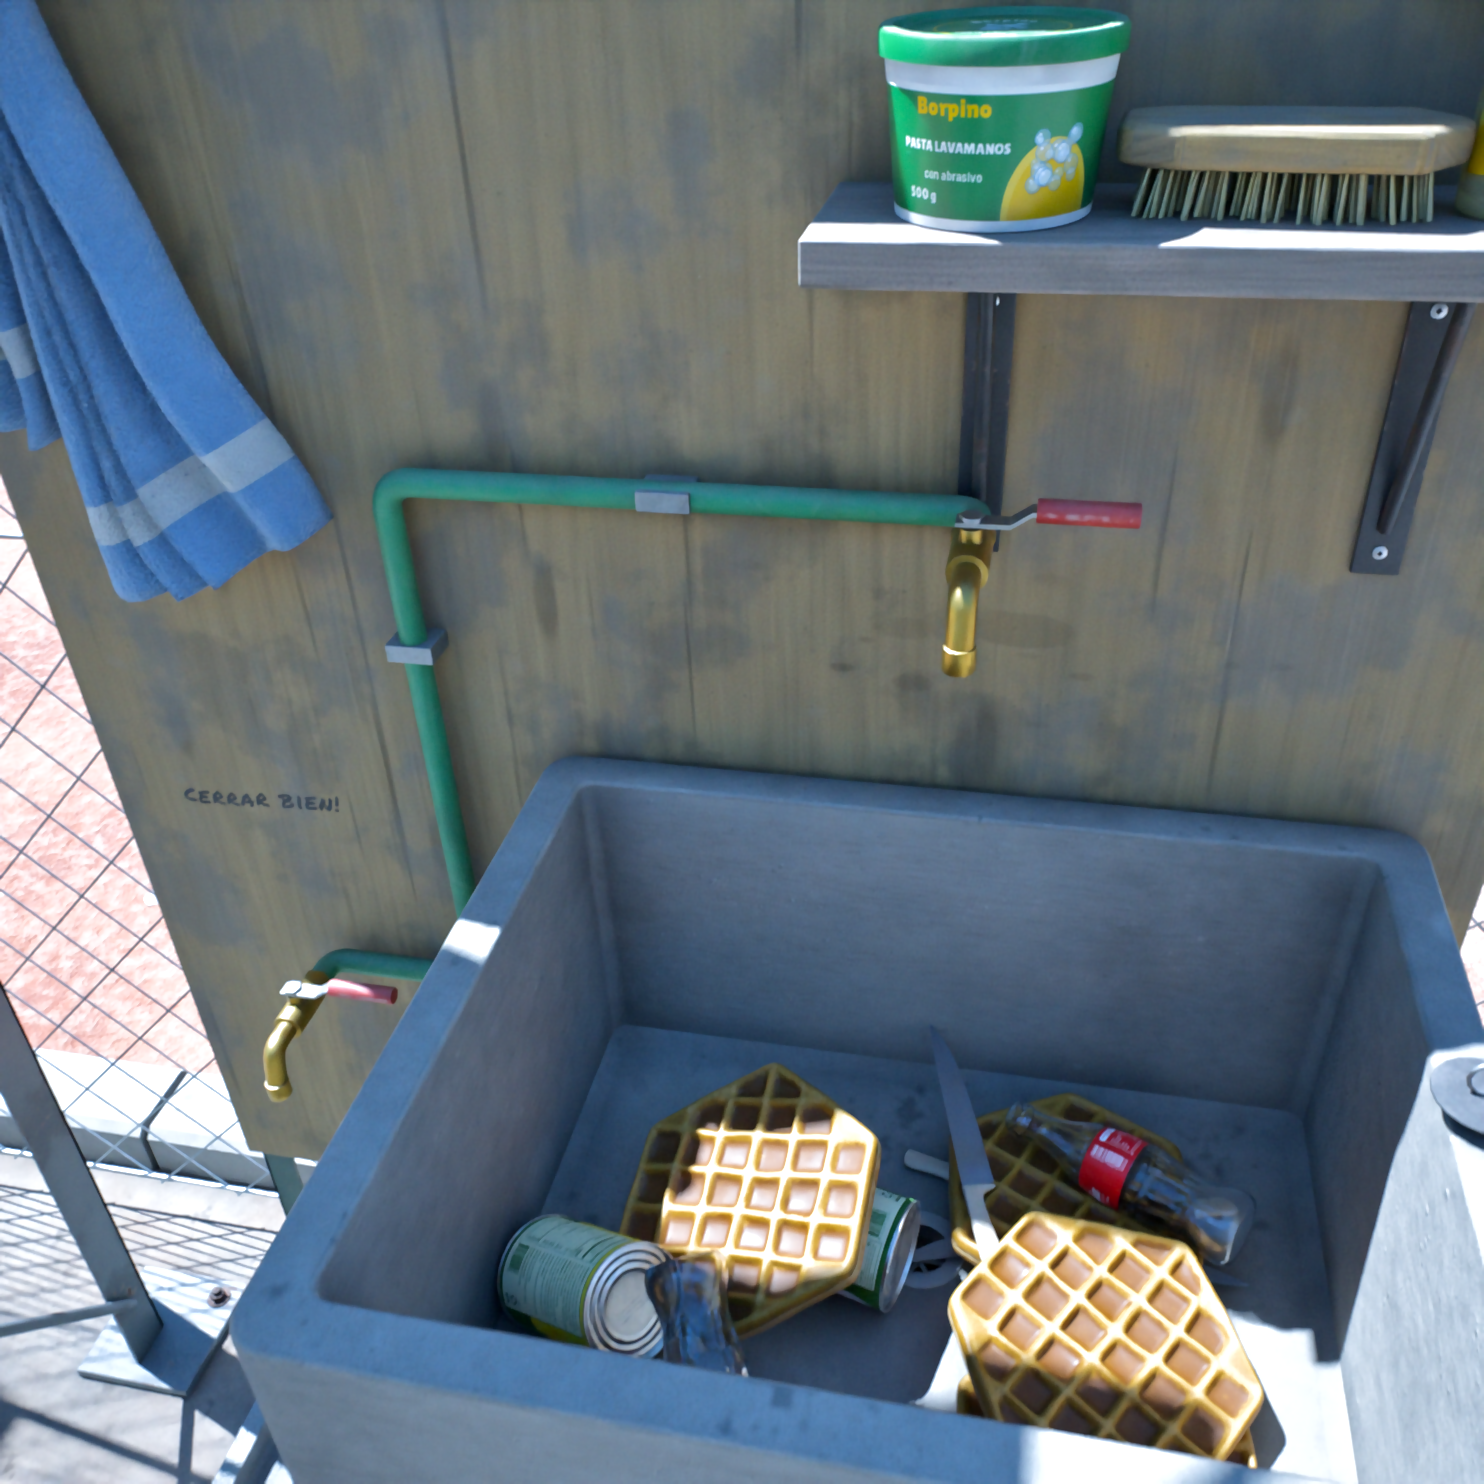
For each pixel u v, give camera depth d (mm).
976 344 804
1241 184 662
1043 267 651
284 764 1117
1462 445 782
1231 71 703
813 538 901
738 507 869
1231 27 692
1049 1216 914
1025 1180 981
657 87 766
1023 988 1025
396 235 846
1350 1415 835
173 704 1105
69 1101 1801
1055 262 649
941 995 1046
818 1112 930
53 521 1027
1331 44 687
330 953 1203
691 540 921
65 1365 1571
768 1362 897
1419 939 833
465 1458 647
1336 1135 930
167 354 852
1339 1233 899
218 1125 1764
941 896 994
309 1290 662
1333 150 628
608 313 845
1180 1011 1005
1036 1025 1043
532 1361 626
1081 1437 589
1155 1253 900
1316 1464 826
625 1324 844
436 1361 628
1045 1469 576
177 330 857
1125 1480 571
